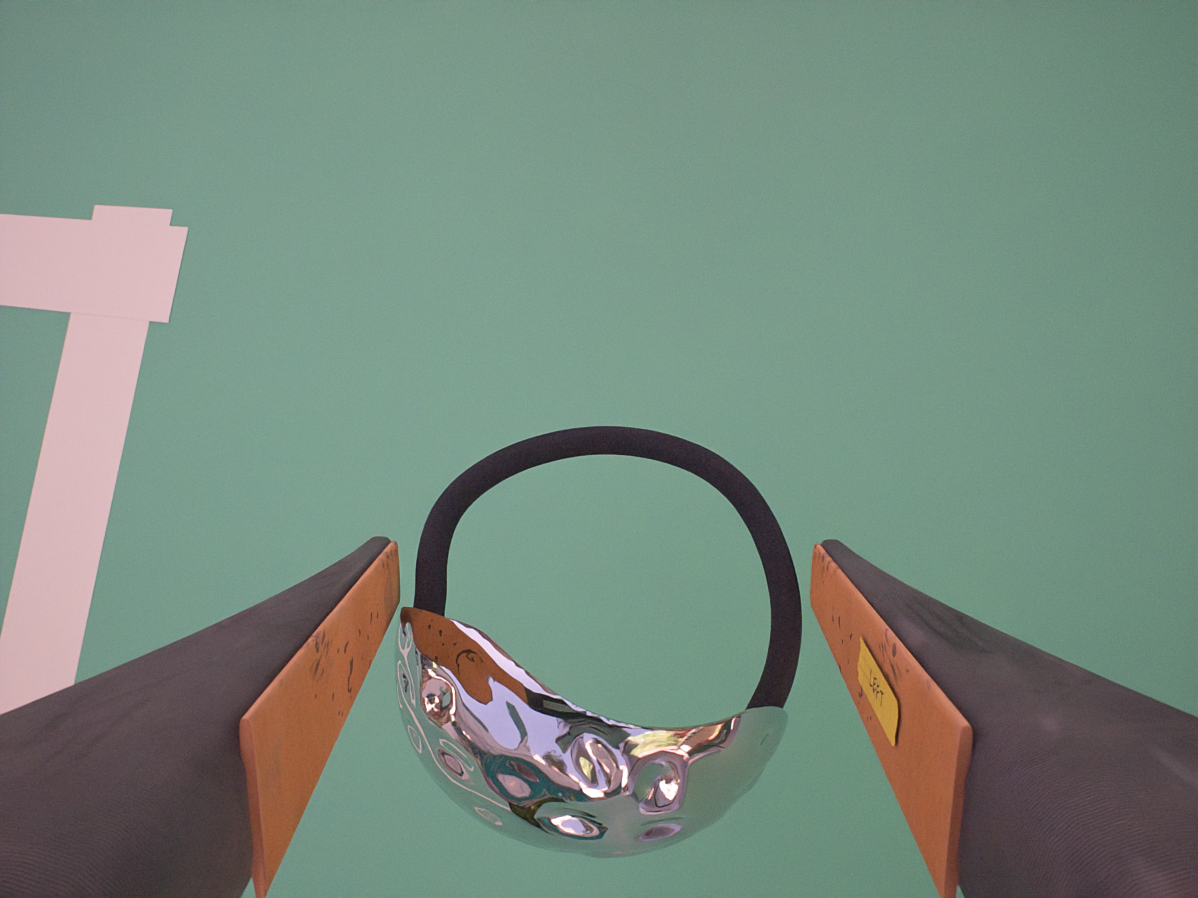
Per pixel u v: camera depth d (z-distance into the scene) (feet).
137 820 0.239
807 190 0.762
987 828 0.273
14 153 0.999
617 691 0.744
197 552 0.866
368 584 0.433
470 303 0.828
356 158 0.882
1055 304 0.699
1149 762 0.256
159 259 0.925
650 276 0.787
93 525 0.901
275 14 0.933
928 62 0.751
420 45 0.882
